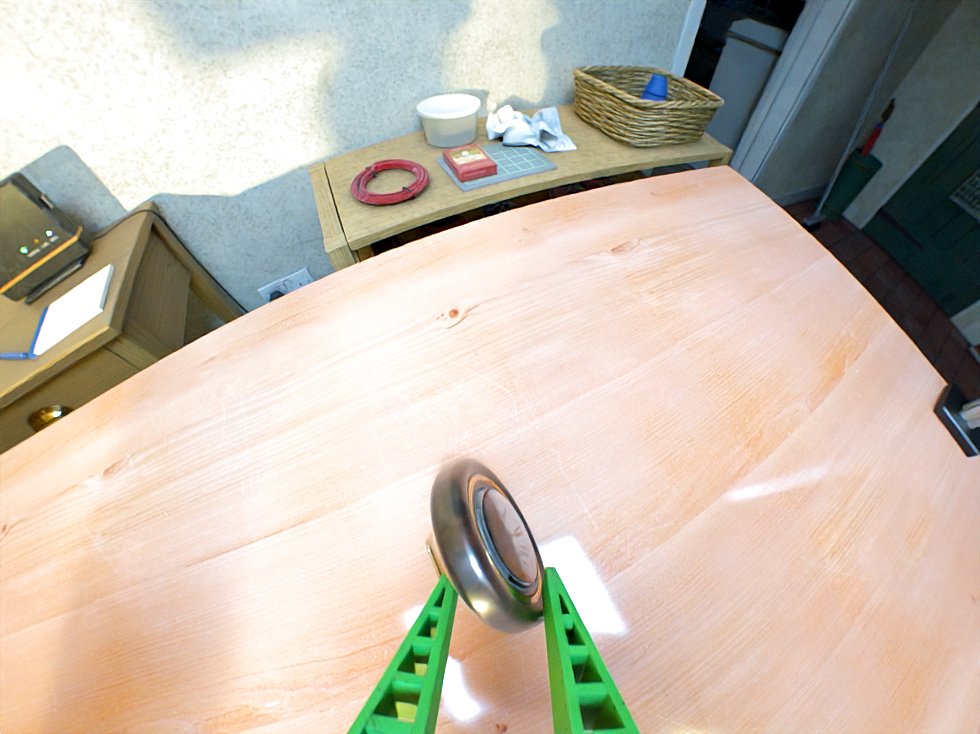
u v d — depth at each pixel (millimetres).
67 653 122
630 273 273
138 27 261
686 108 516
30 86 229
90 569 152
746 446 201
